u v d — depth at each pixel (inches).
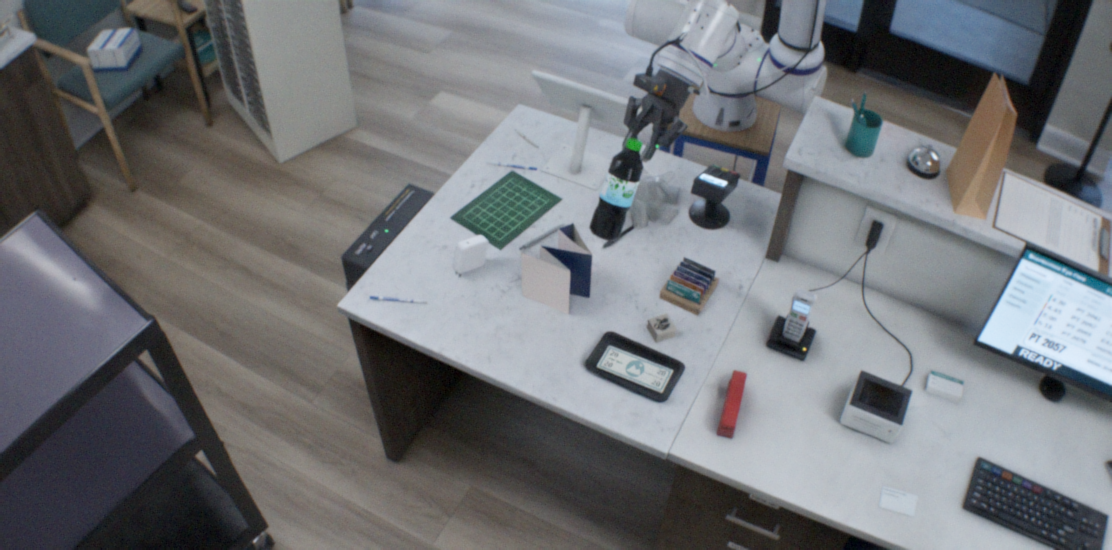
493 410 107.47
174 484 90.52
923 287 78.81
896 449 70.10
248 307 117.98
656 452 70.99
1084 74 130.66
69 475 69.97
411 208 102.83
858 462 69.37
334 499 98.62
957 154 72.40
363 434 104.77
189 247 125.71
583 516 97.82
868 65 157.52
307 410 106.89
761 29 161.66
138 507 69.87
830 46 157.28
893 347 77.49
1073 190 135.65
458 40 162.20
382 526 96.49
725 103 100.05
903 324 79.33
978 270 74.02
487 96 150.03
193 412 71.27
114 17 139.89
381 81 153.33
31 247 68.52
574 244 78.02
